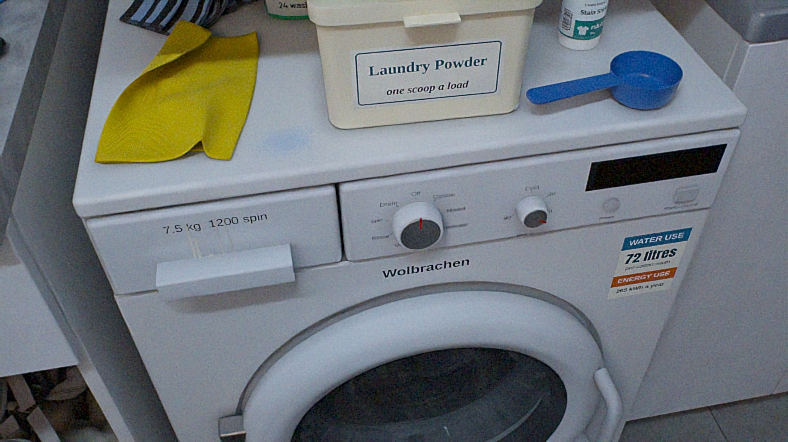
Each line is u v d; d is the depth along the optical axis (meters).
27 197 0.600
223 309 0.722
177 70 0.722
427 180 0.647
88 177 0.616
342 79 0.611
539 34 0.762
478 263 0.744
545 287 0.792
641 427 1.371
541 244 0.742
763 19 0.717
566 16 0.721
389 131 0.651
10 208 0.562
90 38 0.877
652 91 0.640
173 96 0.676
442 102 0.642
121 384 0.794
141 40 0.773
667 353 1.122
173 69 0.723
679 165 0.691
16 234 0.571
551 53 0.736
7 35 0.689
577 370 0.832
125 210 0.611
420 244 0.672
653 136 0.663
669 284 0.830
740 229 0.940
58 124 0.708
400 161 0.629
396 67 0.609
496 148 0.638
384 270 0.725
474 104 0.648
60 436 1.126
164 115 0.664
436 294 0.753
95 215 0.609
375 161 0.625
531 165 0.657
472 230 0.702
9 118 0.594
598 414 1.016
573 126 0.649
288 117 0.669
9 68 0.648
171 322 0.721
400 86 0.623
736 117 0.665
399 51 0.598
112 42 0.772
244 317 0.736
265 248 0.666
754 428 1.364
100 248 0.632
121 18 0.799
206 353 0.765
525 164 0.656
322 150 0.634
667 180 0.704
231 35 0.776
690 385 1.206
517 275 0.769
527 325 0.765
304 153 0.632
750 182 0.880
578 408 0.897
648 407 1.233
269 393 0.782
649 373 1.154
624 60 0.686
